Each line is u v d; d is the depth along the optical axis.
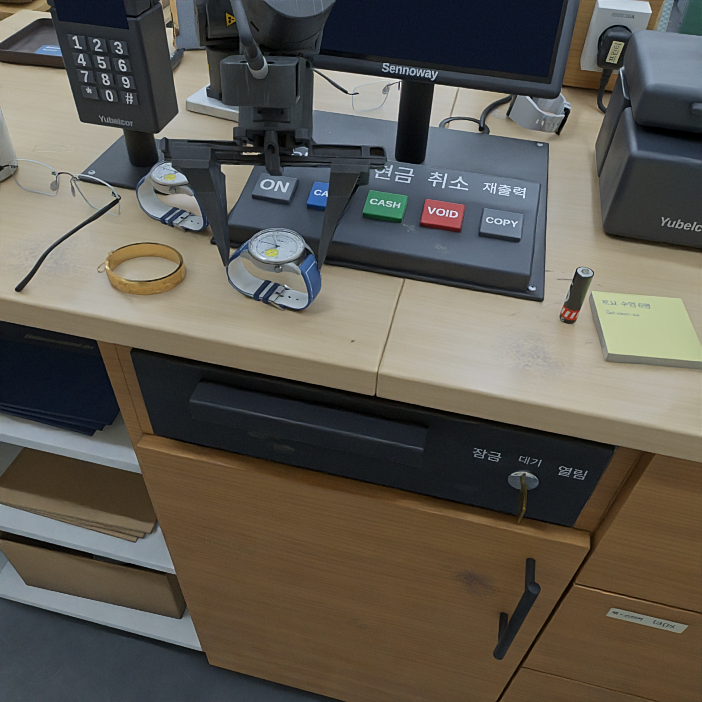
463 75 0.557
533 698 0.865
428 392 0.479
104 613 1.133
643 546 0.569
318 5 0.407
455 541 0.637
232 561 0.789
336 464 0.594
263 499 0.668
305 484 0.629
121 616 1.130
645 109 0.553
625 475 0.537
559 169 0.704
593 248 0.599
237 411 0.530
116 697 1.126
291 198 0.583
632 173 0.558
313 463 0.602
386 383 0.483
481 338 0.506
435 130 0.749
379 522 0.645
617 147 0.605
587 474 0.521
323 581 0.768
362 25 0.564
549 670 0.792
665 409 0.460
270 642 0.951
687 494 0.508
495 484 0.559
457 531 0.623
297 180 0.591
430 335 0.506
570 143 0.749
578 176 0.695
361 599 0.778
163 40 0.585
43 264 0.552
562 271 0.572
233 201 0.634
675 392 0.472
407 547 0.667
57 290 0.528
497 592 0.688
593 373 0.483
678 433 0.448
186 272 0.551
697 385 0.478
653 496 0.519
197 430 0.609
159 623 1.124
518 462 0.531
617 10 0.750
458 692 0.913
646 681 0.751
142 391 0.586
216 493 0.682
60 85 0.809
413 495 0.623
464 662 0.836
